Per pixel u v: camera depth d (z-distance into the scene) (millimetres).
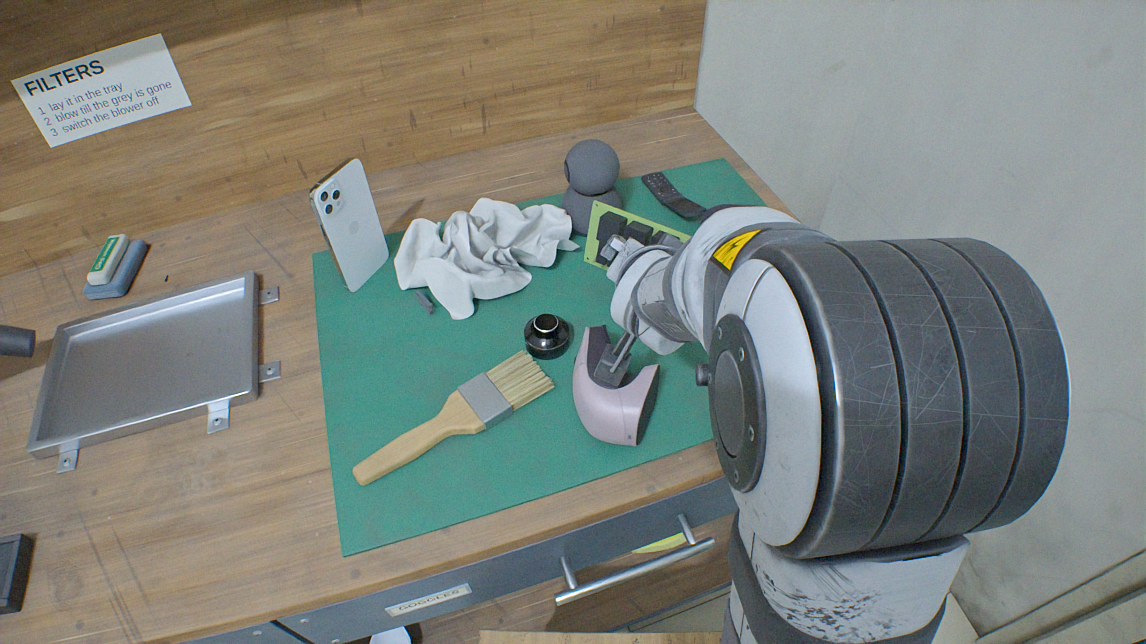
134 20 629
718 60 988
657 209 829
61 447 576
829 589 124
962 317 106
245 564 513
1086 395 825
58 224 766
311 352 678
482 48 824
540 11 811
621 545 646
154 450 591
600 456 582
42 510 537
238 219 845
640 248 488
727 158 916
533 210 812
